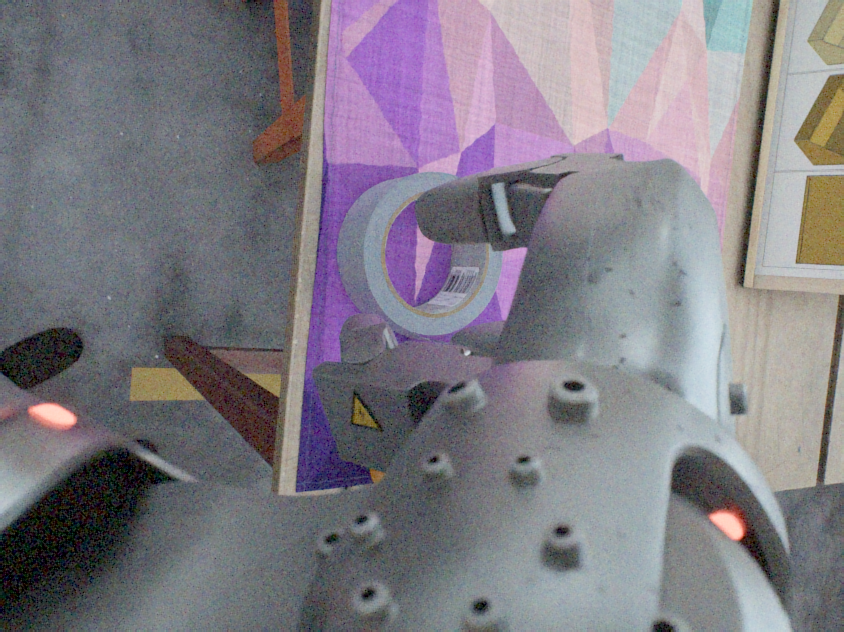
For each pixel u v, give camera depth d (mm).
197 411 1157
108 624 65
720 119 618
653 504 64
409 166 444
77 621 65
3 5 960
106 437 82
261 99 1168
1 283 987
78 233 1035
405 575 57
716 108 613
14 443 70
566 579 54
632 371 93
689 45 585
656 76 567
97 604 67
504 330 115
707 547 61
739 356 672
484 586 54
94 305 1056
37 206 1003
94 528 82
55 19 995
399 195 391
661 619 52
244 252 1176
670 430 76
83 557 75
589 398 74
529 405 79
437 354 145
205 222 1135
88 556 75
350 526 64
